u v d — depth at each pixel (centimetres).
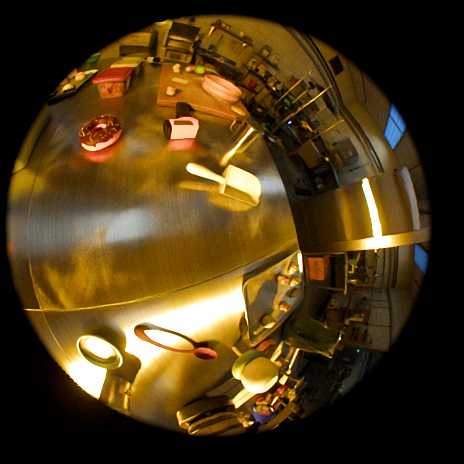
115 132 14.4
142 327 14.0
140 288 15.9
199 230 23.0
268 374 9.7
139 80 20.0
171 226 20.6
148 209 19.0
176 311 17.7
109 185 15.9
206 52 71.3
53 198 9.1
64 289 8.3
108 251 14.5
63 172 10.3
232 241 26.1
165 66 24.5
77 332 6.9
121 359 8.4
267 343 22.9
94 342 7.8
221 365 18.0
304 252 150.3
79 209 12.4
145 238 18.0
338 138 227.8
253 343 21.7
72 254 10.7
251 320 24.2
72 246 11.0
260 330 24.9
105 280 13.2
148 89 21.7
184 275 20.0
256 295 26.3
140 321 14.2
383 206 46.9
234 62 102.6
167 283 18.3
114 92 13.8
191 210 23.0
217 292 22.2
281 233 35.7
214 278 22.6
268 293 28.3
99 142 12.7
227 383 16.4
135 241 17.1
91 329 8.9
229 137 33.2
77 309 8.8
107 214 15.3
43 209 7.6
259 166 37.1
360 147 172.0
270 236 32.7
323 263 130.2
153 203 19.6
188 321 18.2
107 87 11.1
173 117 24.7
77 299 9.3
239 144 30.3
